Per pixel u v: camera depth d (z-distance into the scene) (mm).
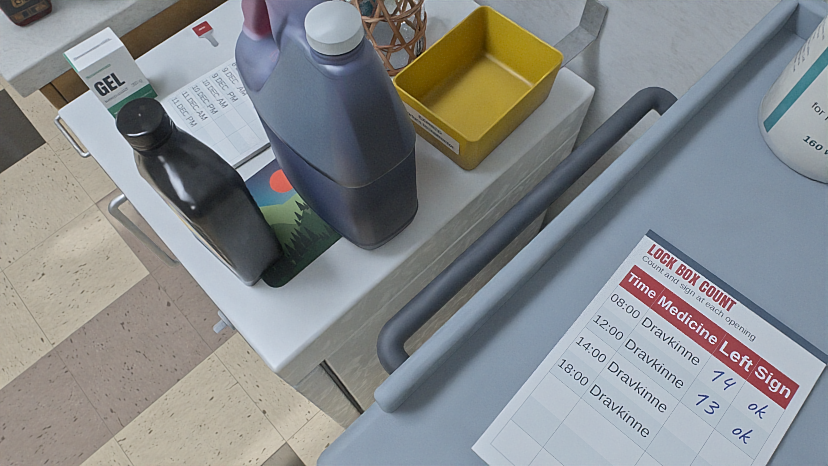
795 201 442
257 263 585
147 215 669
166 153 465
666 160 460
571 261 425
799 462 363
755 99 485
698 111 477
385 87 440
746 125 473
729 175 453
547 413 372
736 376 379
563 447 363
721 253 425
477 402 383
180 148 469
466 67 748
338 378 818
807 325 401
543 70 703
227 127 709
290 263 638
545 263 425
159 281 1541
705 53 662
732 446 360
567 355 387
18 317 1504
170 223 664
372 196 523
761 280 416
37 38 719
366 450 372
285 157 563
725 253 425
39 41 716
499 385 388
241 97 729
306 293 625
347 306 618
